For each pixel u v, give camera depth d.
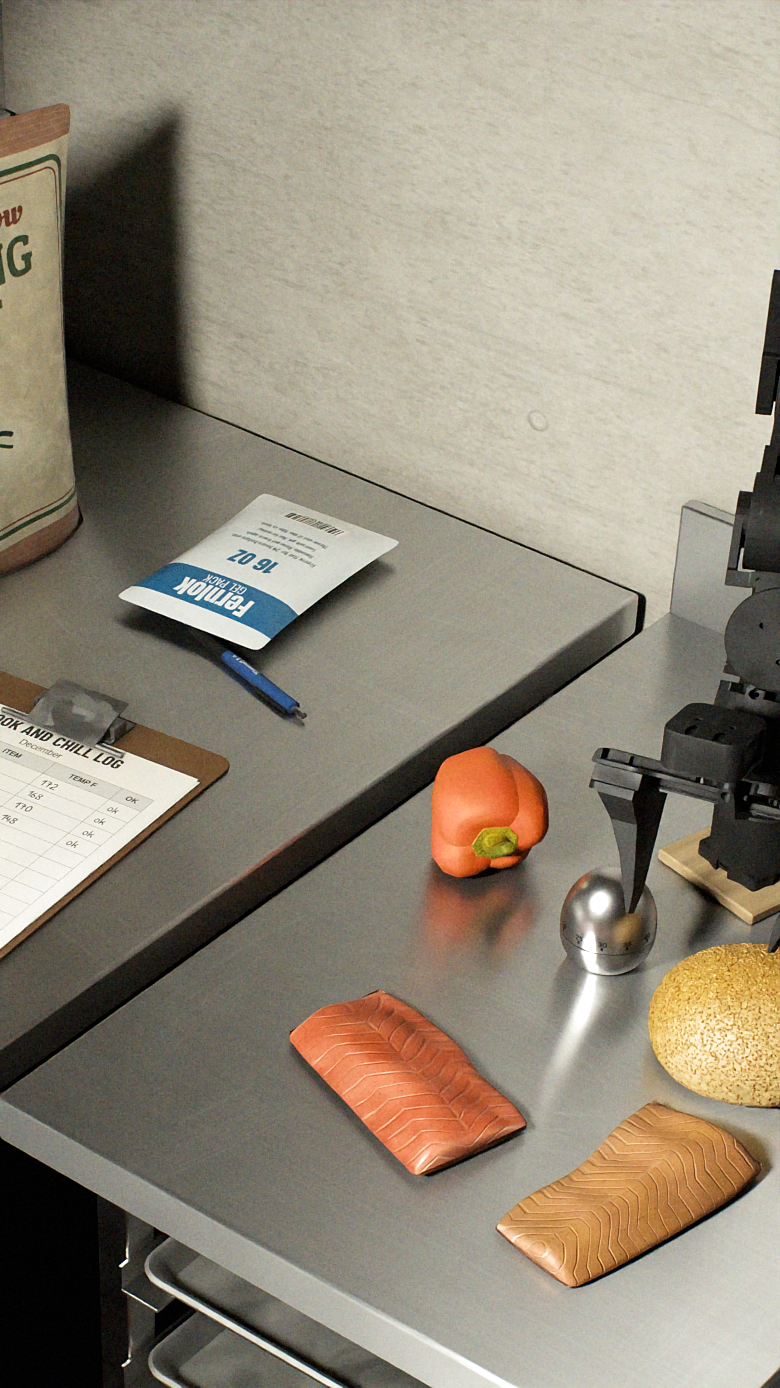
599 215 2.229
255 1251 1.811
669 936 2.044
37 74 2.510
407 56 2.265
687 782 1.823
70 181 2.548
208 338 2.541
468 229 2.311
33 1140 1.900
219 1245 1.832
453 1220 1.827
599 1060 1.944
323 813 2.140
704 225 2.177
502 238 2.296
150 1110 1.895
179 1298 1.950
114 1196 1.875
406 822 2.134
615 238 2.231
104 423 2.553
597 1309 1.774
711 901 2.075
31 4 2.474
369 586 2.370
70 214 2.568
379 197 2.350
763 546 1.798
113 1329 2.030
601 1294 1.783
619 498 2.353
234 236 2.464
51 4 2.461
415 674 2.277
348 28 2.286
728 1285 1.792
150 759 2.178
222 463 2.508
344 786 2.165
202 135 2.431
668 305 2.232
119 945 2.019
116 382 2.608
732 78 2.101
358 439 2.493
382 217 2.358
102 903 2.053
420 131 2.293
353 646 2.304
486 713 2.258
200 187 2.460
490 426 2.397
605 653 2.371
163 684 2.257
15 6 2.486
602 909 1.970
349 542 2.383
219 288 2.504
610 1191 1.831
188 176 2.462
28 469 2.336
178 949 2.057
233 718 2.226
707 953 1.942
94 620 2.321
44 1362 2.595
